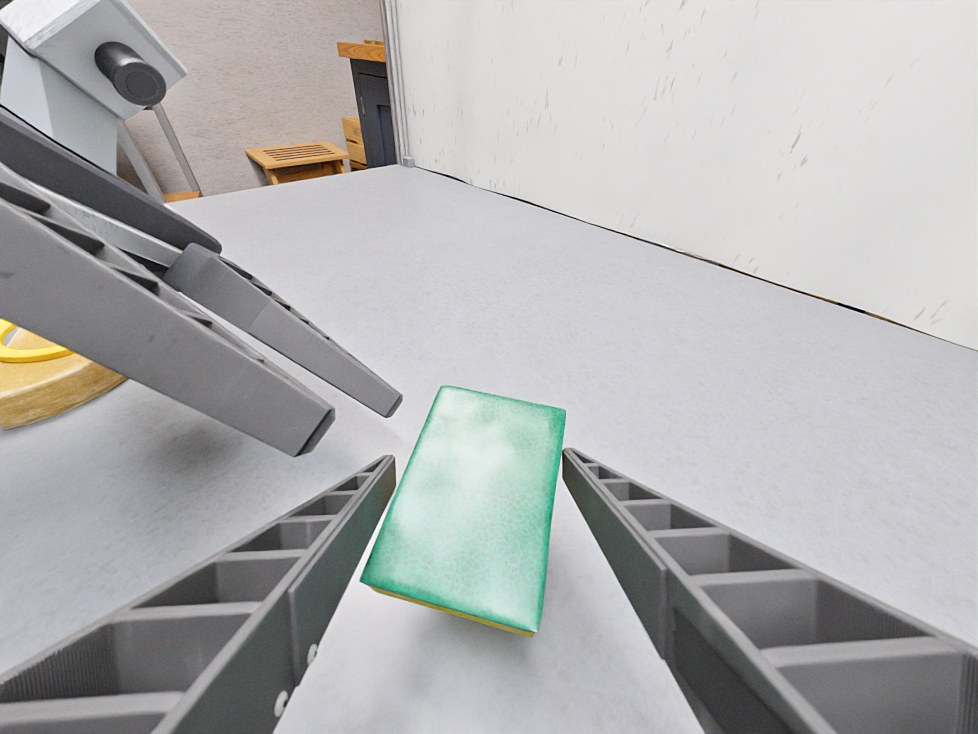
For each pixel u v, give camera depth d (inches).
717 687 2.13
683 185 18.58
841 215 15.21
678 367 12.36
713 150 17.14
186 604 2.71
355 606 6.57
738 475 9.21
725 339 13.82
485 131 24.42
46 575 6.63
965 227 13.30
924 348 14.20
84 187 5.29
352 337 12.49
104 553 6.97
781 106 15.02
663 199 19.45
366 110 52.75
